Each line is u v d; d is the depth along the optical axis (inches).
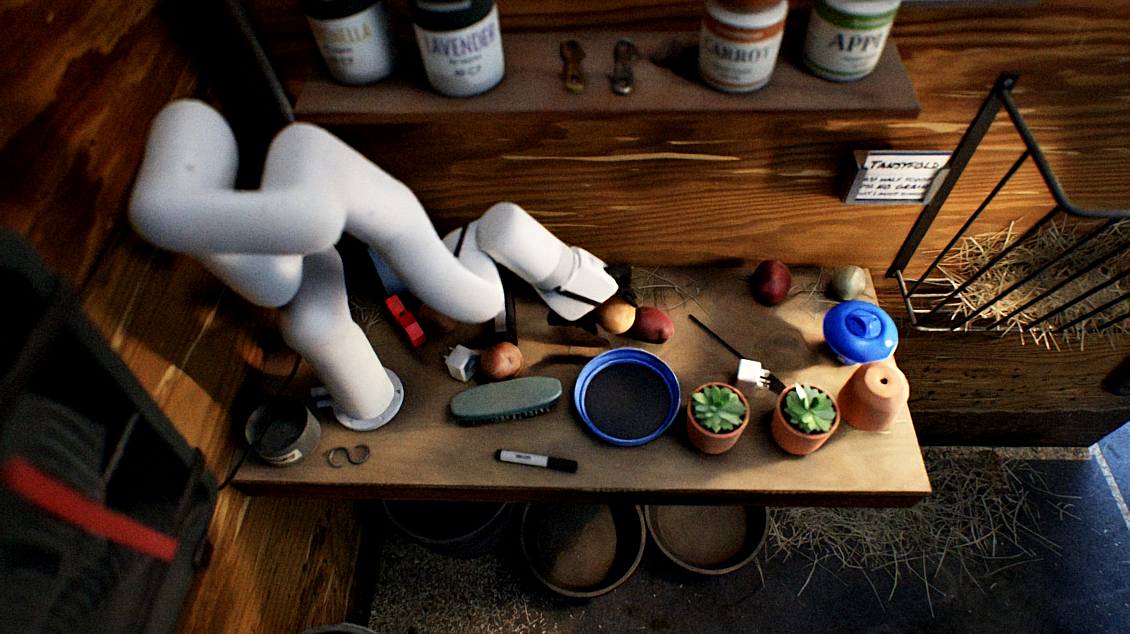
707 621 67.50
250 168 45.29
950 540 71.21
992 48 35.11
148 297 35.19
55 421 21.35
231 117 42.91
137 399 22.89
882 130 39.82
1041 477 75.00
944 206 44.96
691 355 46.59
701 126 40.03
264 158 47.15
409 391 45.66
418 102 31.99
